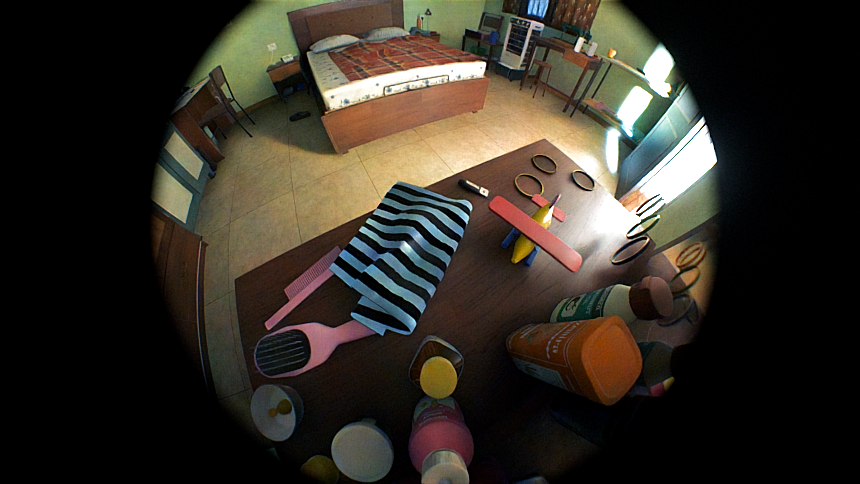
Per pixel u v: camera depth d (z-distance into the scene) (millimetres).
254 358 181
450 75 1420
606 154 1730
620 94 1699
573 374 107
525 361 179
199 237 910
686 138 660
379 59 1411
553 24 1811
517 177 388
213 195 1240
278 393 173
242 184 1309
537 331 183
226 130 1837
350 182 1332
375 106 1297
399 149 1546
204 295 811
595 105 1804
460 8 2415
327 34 1881
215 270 908
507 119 1910
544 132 1827
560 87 2357
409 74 1252
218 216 1128
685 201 335
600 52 1621
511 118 1930
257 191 1269
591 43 1644
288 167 1414
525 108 2105
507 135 1735
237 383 604
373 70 1236
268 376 174
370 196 1269
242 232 1072
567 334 133
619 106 1784
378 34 1881
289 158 1476
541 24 1899
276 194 1257
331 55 1566
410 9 2150
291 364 183
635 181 1120
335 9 1681
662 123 1058
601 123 2098
